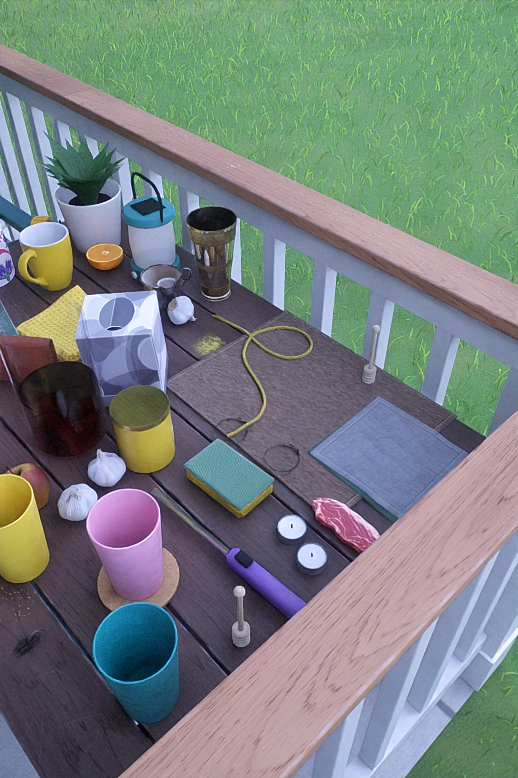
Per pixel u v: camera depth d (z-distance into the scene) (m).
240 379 1.053
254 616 0.762
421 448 0.943
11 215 1.605
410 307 1.036
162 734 0.668
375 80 4.056
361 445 0.946
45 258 1.173
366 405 1.009
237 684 0.529
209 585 0.791
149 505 0.738
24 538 0.737
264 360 1.087
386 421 0.981
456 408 2.007
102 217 1.273
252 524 0.855
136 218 1.158
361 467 0.916
